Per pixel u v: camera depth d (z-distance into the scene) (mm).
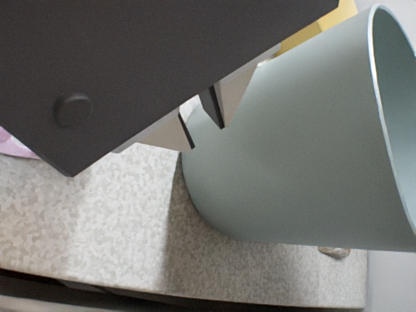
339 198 151
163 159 234
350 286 398
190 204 244
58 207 178
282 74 178
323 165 151
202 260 242
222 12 54
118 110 57
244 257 273
